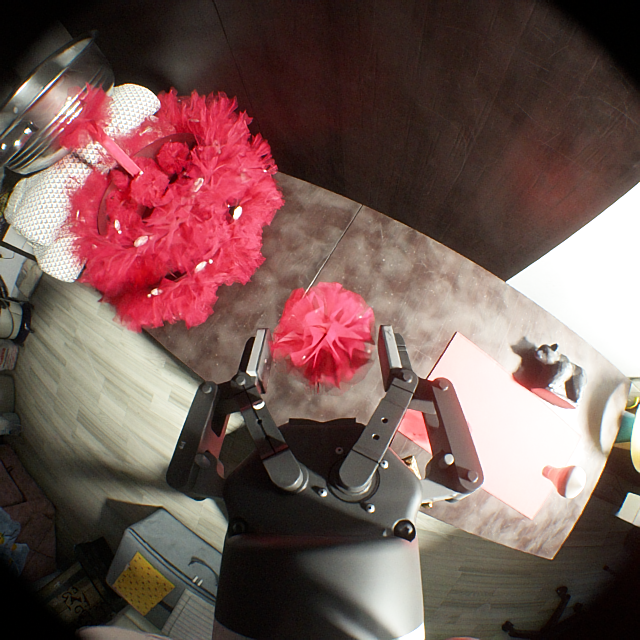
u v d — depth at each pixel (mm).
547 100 168
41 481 1112
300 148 513
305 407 443
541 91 164
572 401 331
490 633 649
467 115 257
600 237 274
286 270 497
